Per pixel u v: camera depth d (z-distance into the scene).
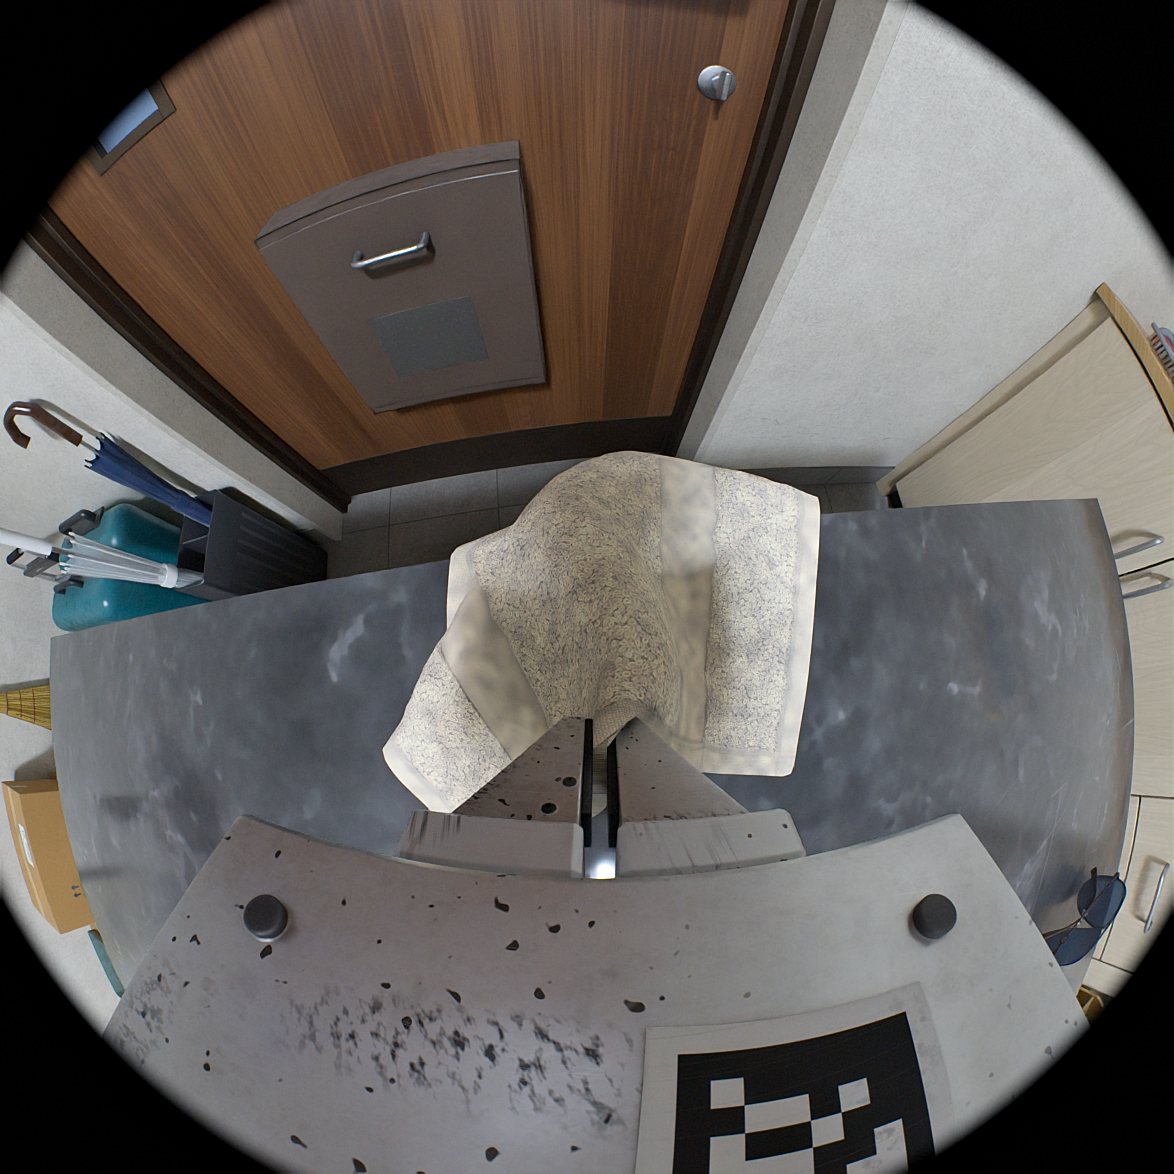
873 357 0.504
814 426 0.725
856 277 0.353
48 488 0.318
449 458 0.905
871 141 0.169
